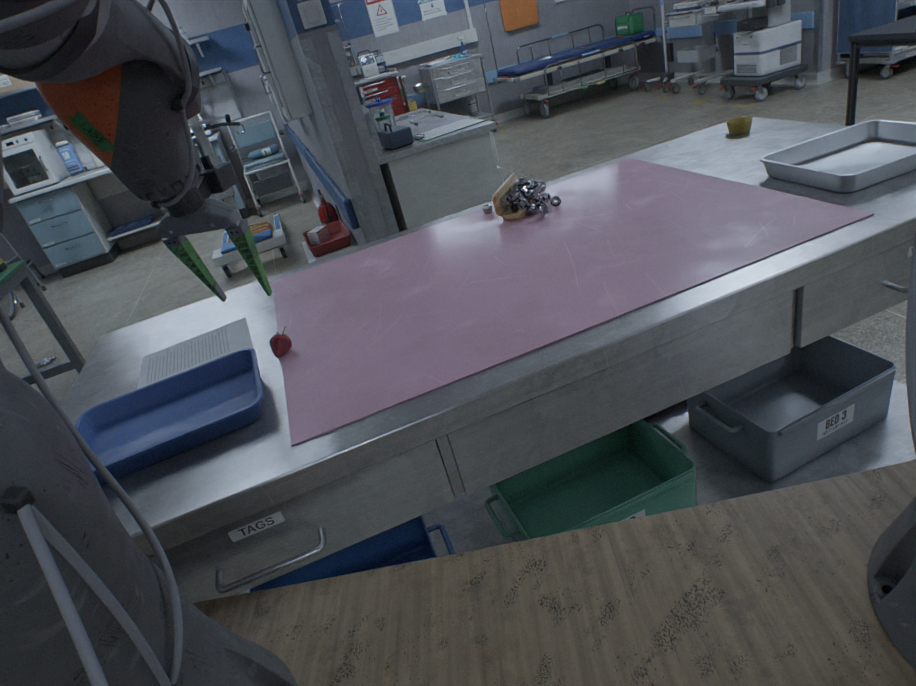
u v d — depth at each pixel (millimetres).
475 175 2615
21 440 320
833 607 506
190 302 4207
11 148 5344
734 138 1475
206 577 752
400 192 2537
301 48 2141
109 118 639
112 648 372
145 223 6085
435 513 1437
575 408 842
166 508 704
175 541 696
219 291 906
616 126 5827
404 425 738
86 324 4363
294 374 922
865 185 1016
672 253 974
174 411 911
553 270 1029
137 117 650
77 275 5870
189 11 5777
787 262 862
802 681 462
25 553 308
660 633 525
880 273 939
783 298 891
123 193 6231
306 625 624
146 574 413
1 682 317
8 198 5903
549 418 834
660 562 589
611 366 833
